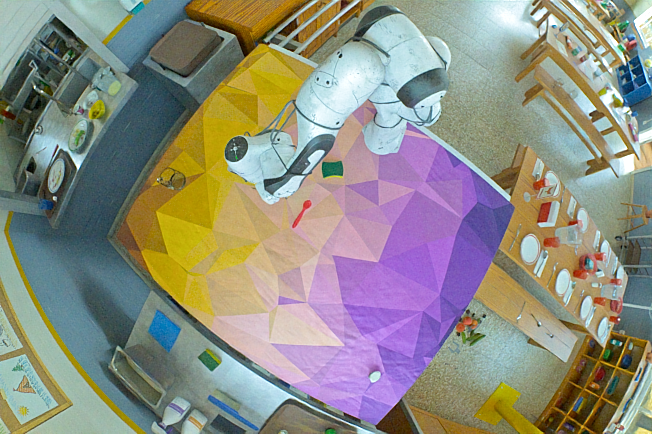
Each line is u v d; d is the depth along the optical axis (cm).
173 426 72.5
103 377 69.1
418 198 97.7
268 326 89.8
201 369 87.0
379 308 91.6
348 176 98.2
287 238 94.5
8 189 85.3
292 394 87.7
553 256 112.7
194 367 86.9
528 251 112.3
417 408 157.4
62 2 43.6
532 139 203.0
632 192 196.6
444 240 95.6
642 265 131.2
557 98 163.7
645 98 166.5
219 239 93.8
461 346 175.0
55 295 79.9
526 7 242.4
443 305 92.0
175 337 87.3
